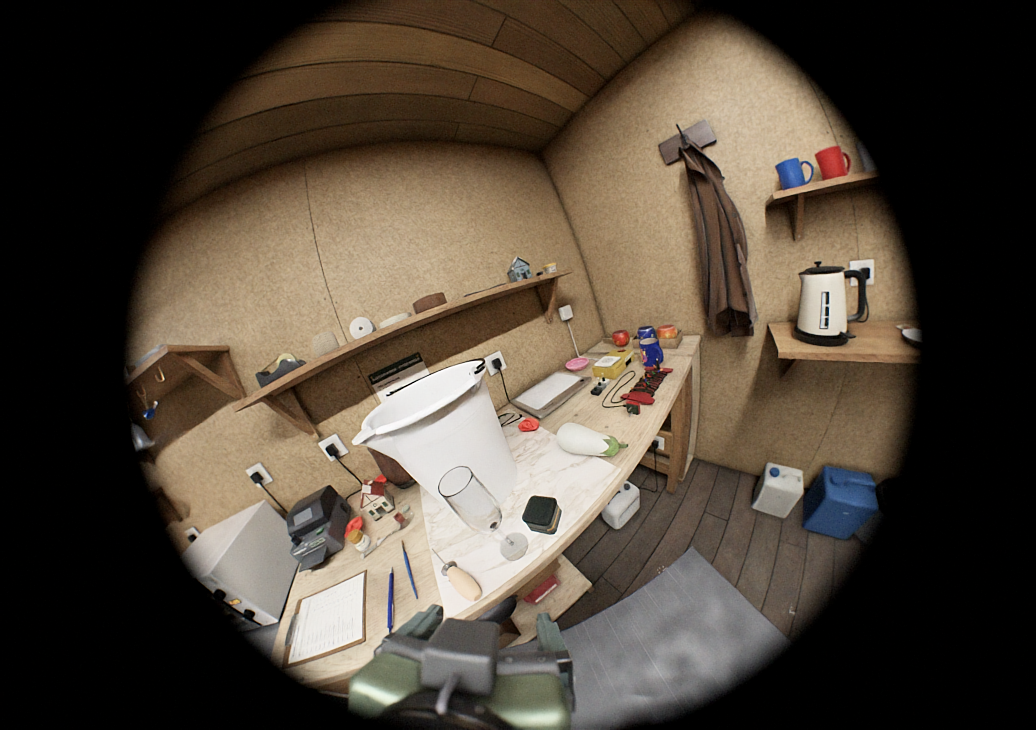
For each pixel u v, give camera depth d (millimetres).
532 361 926
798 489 302
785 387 443
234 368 283
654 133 461
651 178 589
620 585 511
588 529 853
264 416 345
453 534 313
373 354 571
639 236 778
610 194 773
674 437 728
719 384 717
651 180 594
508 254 840
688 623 92
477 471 328
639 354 845
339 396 505
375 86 243
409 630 51
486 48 240
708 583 127
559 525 283
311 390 450
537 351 940
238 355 294
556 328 1002
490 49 246
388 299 591
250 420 312
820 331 222
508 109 541
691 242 604
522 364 896
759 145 220
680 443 713
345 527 331
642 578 500
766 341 483
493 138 704
